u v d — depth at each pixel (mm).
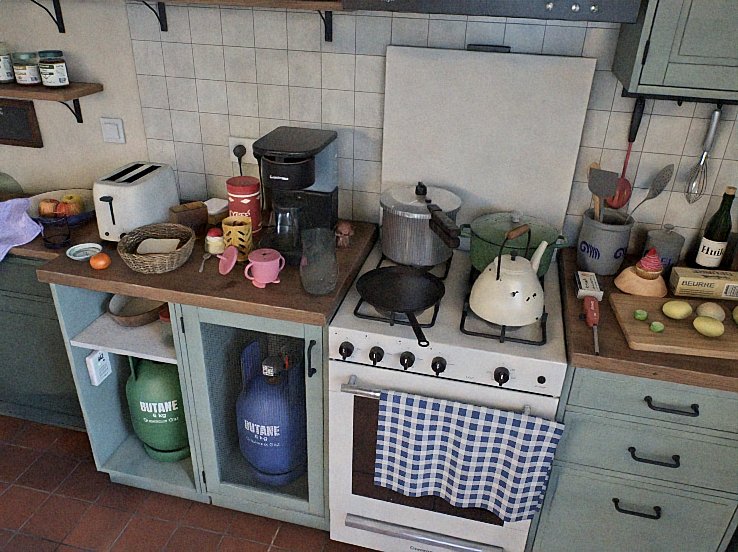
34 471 2180
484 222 1716
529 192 1816
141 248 1684
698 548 1589
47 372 2151
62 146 2186
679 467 1486
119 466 2060
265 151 1570
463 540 1746
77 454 2260
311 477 1823
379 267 1792
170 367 1972
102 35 1953
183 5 1836
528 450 1454
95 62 2002
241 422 1898
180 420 1988
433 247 1708
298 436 1909
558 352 1445
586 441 1517
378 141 1886
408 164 1866
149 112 2031
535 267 1574
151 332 1858
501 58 1663
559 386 1436
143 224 1777
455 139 1796
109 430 2073
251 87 1904
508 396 1477
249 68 1878
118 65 1987
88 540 1931
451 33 1692
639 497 1558
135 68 1969
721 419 1398
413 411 1484
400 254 1729
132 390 1959
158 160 2108
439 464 1562
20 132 2183
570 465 1567
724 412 1388
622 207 1800
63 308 1761
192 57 1906
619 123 1695
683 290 1620
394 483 1615
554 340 1491
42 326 2049
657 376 1349
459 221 1912
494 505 1567
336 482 1763
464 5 1216
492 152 1787
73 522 1990
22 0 1963
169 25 1876
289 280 1640
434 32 1701
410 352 1490
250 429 1876
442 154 1826
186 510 2047
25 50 2044
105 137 2117
